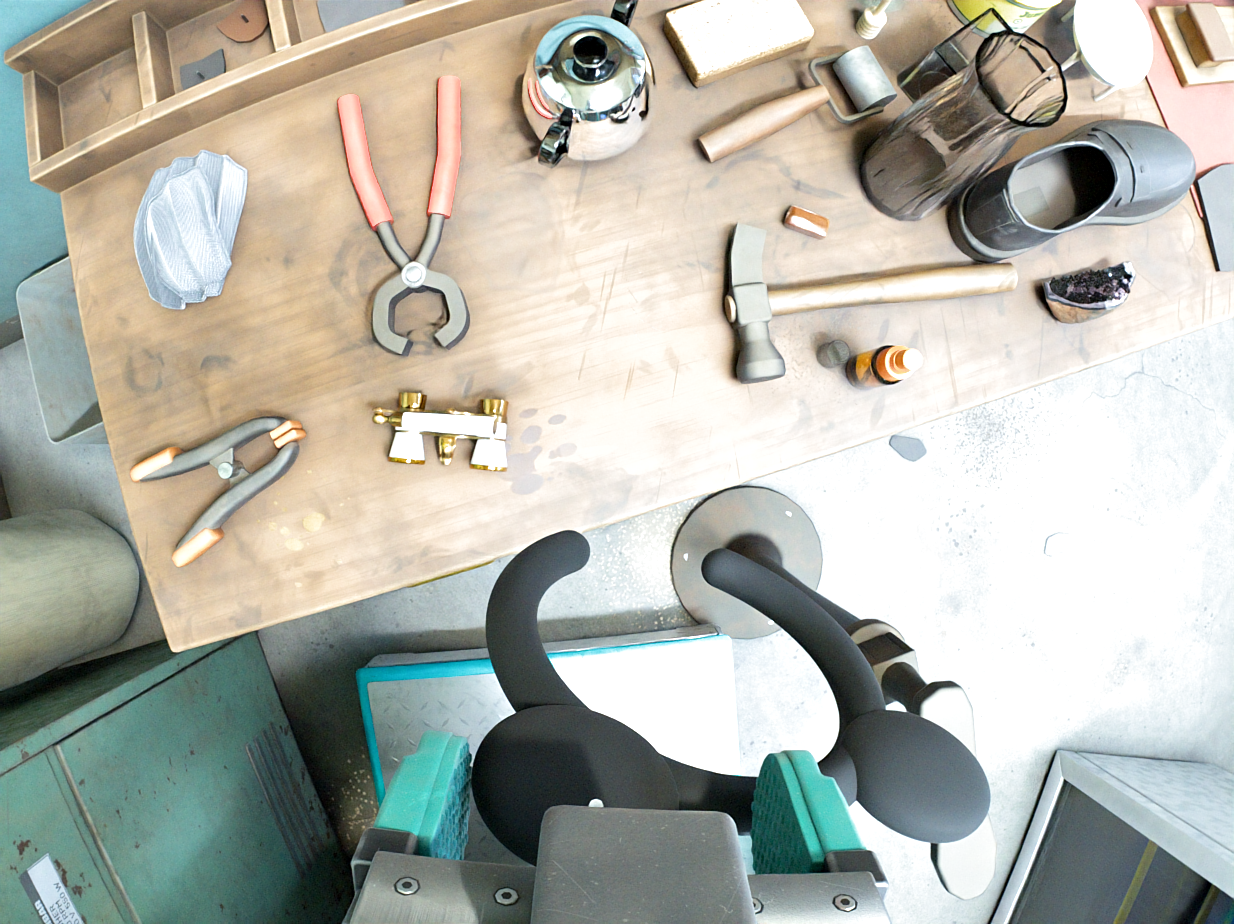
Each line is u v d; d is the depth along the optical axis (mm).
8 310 1044
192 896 727
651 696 1092
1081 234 612
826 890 127
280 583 597
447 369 598
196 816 801
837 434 609
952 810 210
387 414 597
